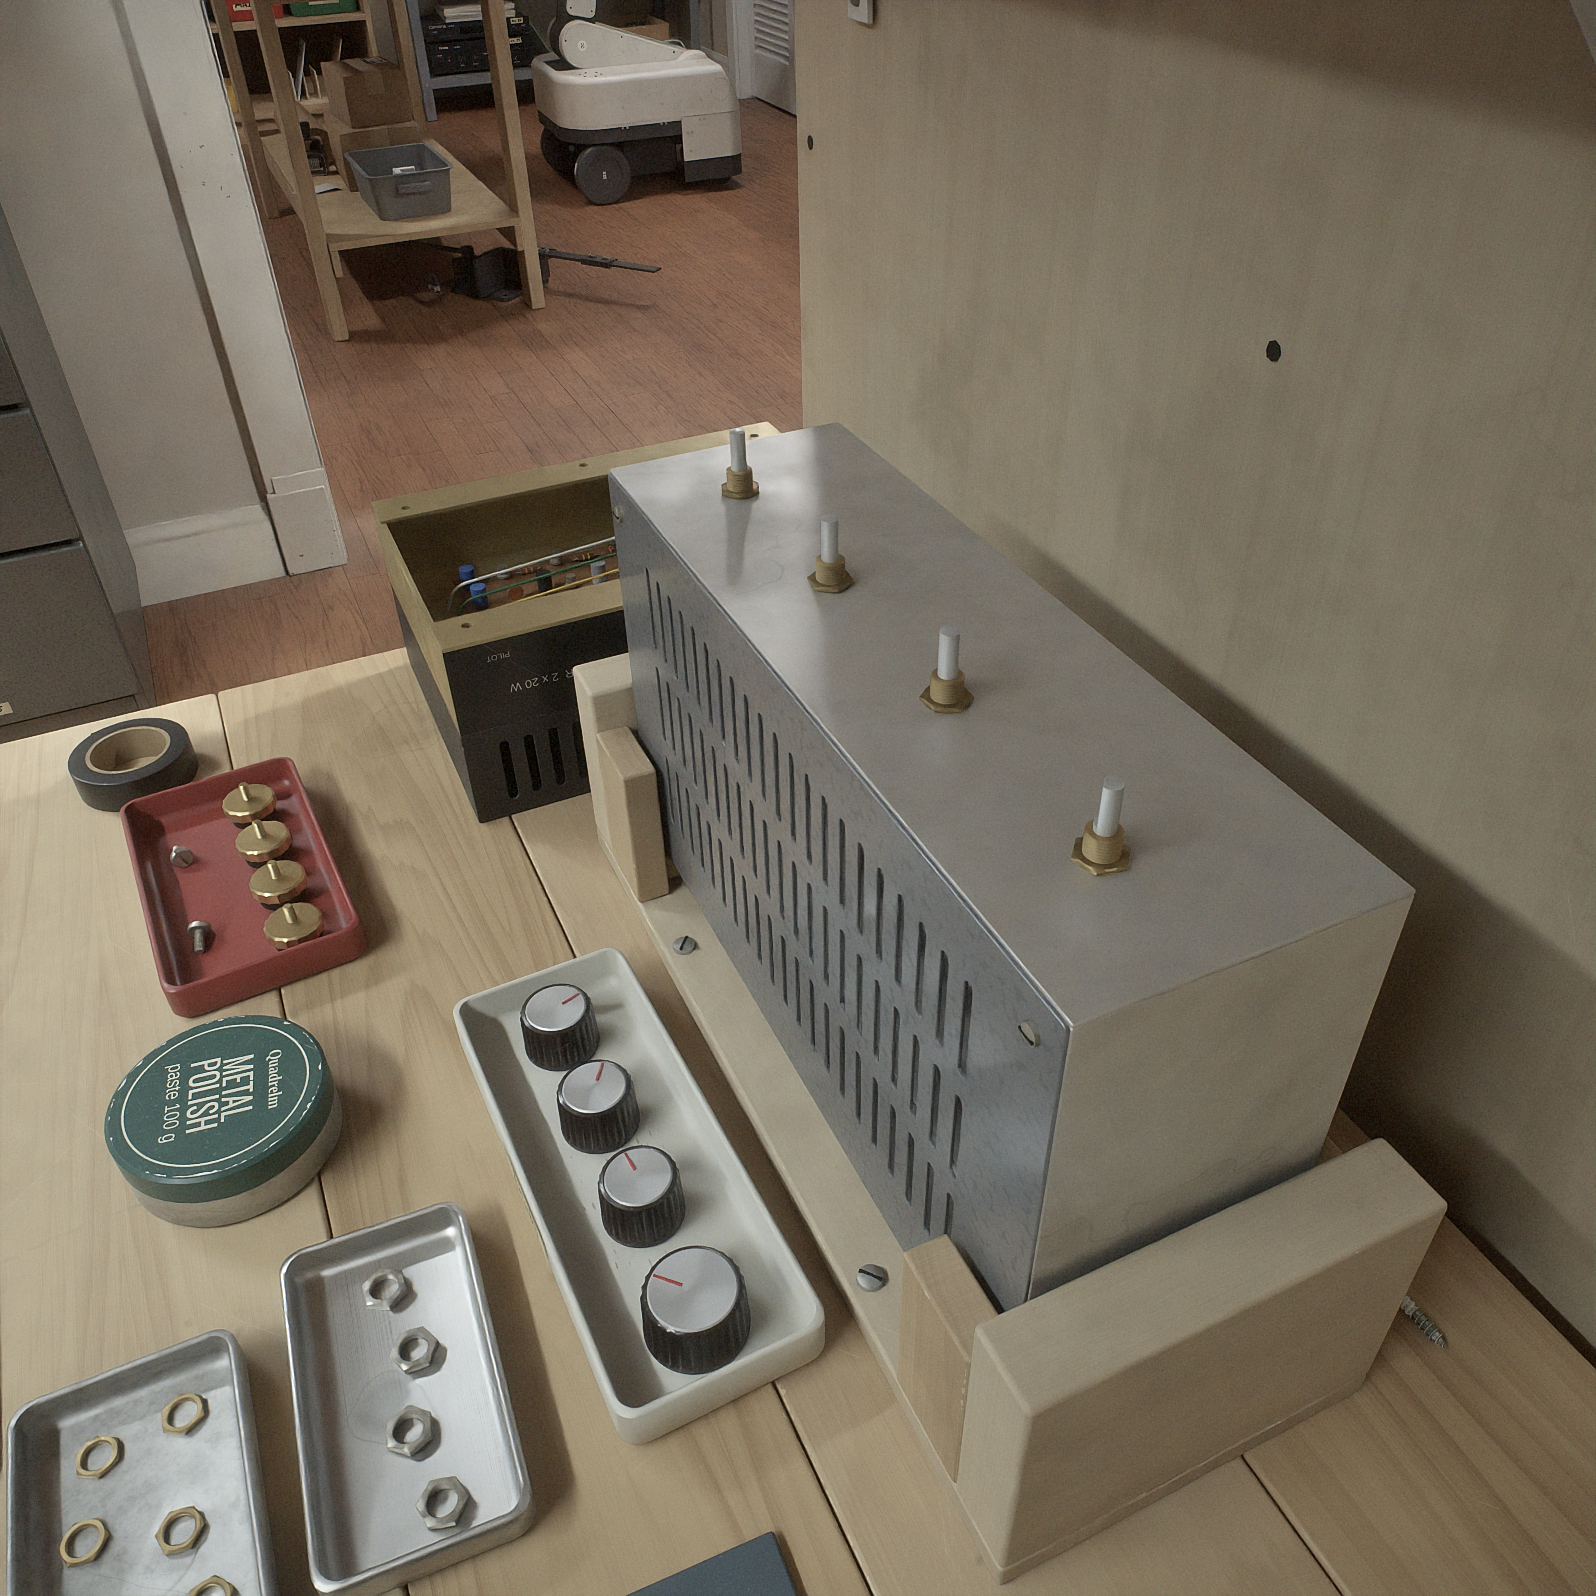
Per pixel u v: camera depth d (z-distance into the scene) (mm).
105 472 2232
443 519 753
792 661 408
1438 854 469
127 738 717
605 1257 477
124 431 2209
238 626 2309
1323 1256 361
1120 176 522
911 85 642
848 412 807
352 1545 402
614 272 3815
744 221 4195
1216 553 533
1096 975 303
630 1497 416
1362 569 464
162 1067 516
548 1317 464
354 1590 385
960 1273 381
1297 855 334
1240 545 518
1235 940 311
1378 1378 441
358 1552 401
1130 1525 407
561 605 640
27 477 1635
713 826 522
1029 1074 316
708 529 478
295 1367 435
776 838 450
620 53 4257
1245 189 465
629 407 3038
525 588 733
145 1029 572
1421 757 464
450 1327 457
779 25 5231
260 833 641
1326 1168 383
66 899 638
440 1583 397
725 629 437
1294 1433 428
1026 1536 378
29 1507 410
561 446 2876
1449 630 437
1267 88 443
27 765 723
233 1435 429
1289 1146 377
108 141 1977
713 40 5710
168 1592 393
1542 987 443
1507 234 379
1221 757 366
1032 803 352
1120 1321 347
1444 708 448
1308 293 452
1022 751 370
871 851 371
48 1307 470
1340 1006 341
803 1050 493
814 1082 492
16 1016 579
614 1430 432
